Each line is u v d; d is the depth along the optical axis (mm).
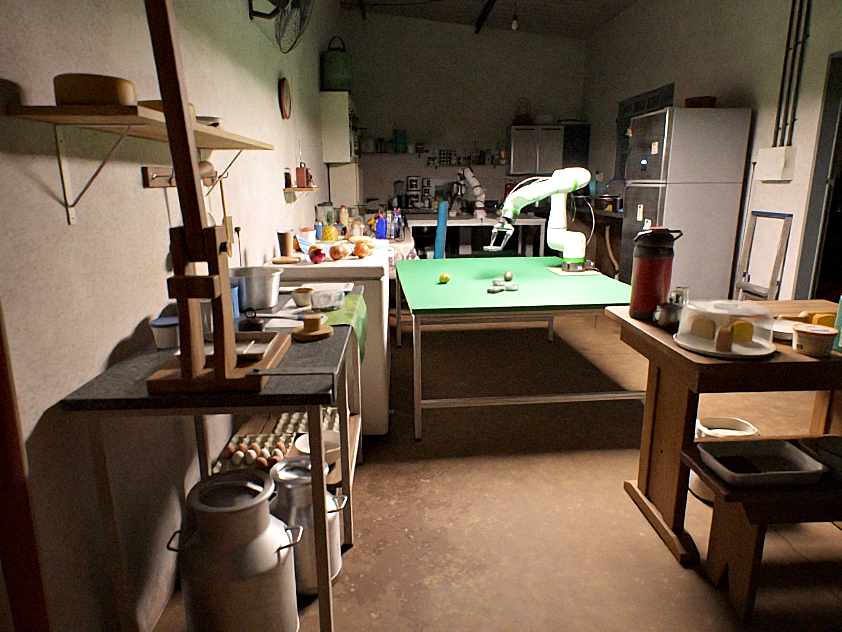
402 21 8085
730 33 4715
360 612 1708
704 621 1664
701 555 1956
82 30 1329
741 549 1662
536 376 3747
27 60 1128
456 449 2738
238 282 1938
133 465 1545
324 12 6022
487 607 1724
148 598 1623
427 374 3799
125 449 1502
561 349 4339
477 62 8265
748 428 2311
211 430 2189
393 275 4434
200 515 1430
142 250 1622
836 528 2101
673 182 4421
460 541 2040
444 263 4072
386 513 2215
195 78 2079
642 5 6369
